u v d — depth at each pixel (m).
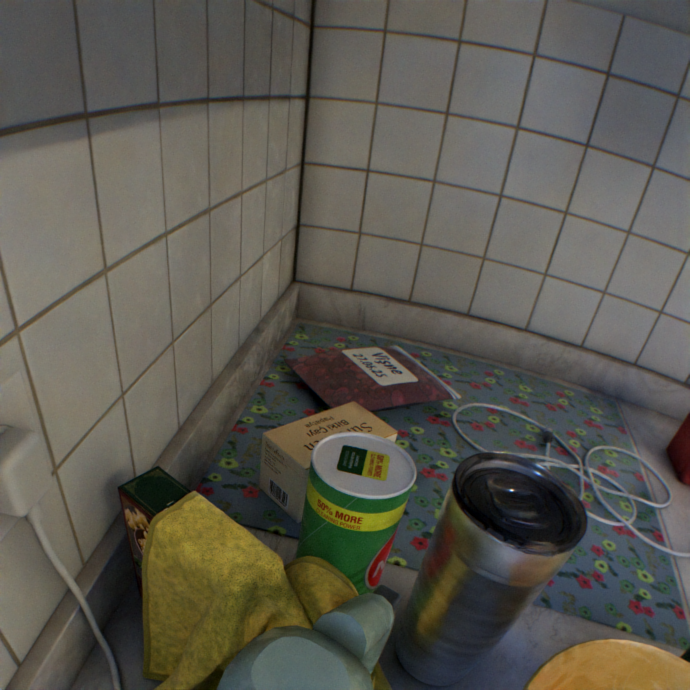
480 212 0.618
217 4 0.287
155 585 0.372
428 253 0.695
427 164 0.592
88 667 0.427
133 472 0.450
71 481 0.356
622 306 0.632
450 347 0.789
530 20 0.396
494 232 0.632
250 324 0.650
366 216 0.683
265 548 0.328
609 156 0.485
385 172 0.622
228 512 0.533
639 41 0.361
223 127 0.382
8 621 0.328
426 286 0.738
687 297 0.574
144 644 0.416
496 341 0.750
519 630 0.449
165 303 0.404
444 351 0.785
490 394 0.698
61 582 0.383
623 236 0.556
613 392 0.727
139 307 0.367
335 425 0.508
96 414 0.360
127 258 0.328
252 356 0.653
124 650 0.438
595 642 0.316
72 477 0.356
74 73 0.204
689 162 0.442
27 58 0.173
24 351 0.264
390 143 0.586
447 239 0.668
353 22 0.468
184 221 0.385
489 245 0.650
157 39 0.248
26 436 0.260
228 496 0.548
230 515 0.531
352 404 0.534
